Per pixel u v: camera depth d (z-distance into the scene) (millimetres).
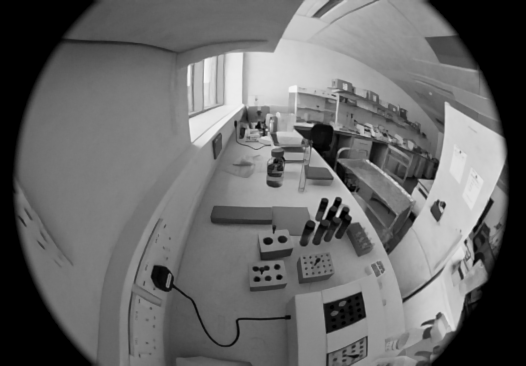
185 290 304
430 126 2207
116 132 146
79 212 58
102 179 123
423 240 450
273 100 2544
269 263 364
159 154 313
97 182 110
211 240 476
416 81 780
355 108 2486
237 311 274
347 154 2448
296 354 103
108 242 118
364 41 823
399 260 680
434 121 1747
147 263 156
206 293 310
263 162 958
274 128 1660
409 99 1988
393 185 1075
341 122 2755
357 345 69
